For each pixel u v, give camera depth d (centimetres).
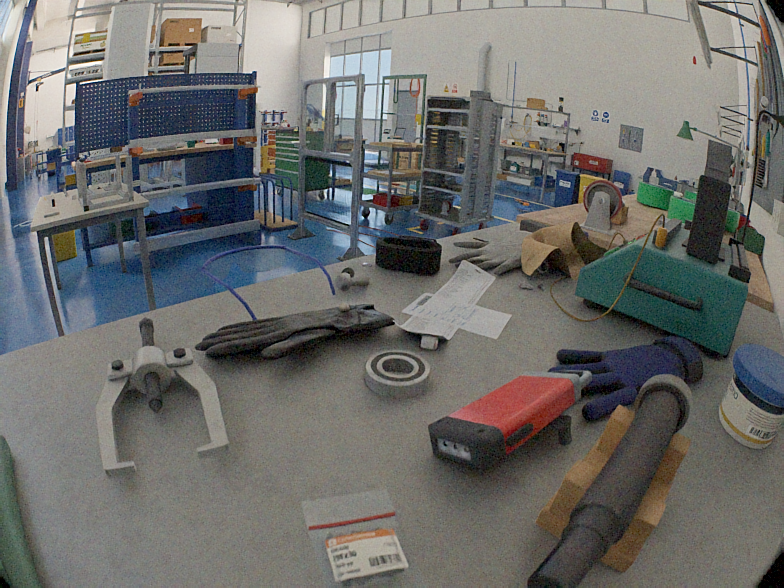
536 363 43.7
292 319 46.8
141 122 297.6
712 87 572.4
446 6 1005.2
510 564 21.2
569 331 51.1
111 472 23.0
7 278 267.4
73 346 39.5
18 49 641.4
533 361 44.1
